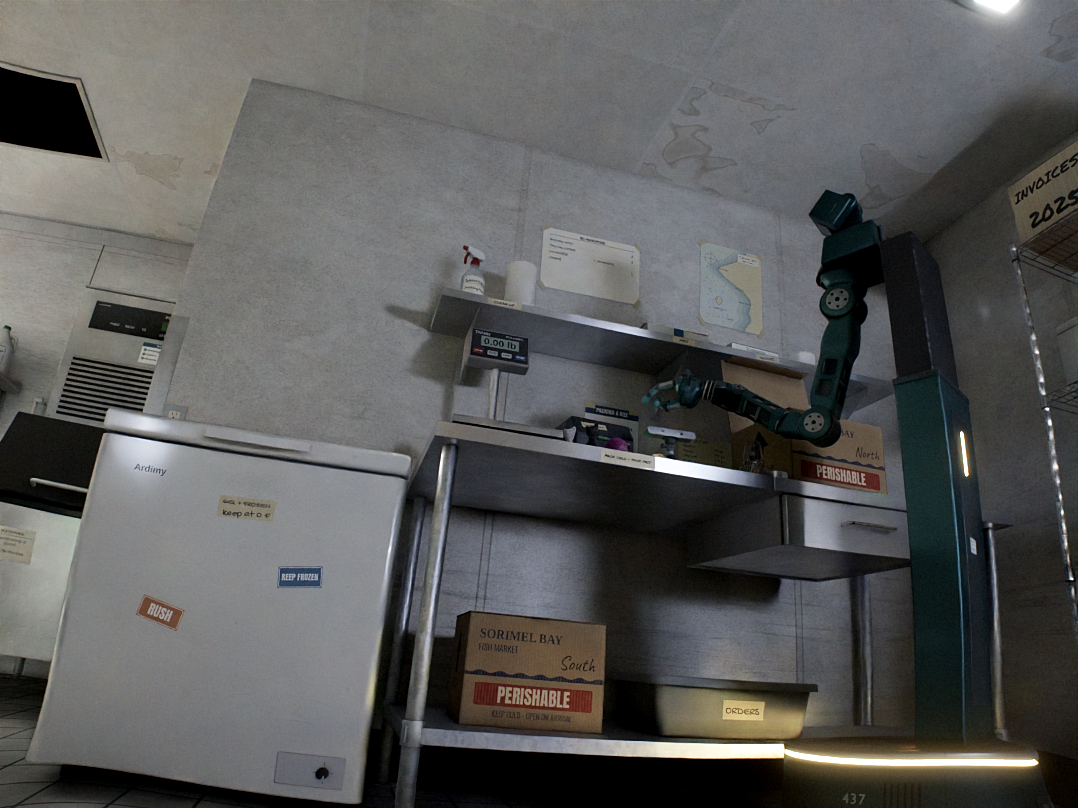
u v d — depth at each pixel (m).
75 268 3.691
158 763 1.359
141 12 2.357
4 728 1.783
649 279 2.878
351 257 2.543
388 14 2.374
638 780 2.186
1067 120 2.427
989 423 2.743
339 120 2.731
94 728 1.344
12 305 3.519
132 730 1.367
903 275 1.632
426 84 2.676
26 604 2.374
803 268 3.135
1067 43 2.144
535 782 2.104
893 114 2.566
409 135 2.797
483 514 2.349
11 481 2.495
